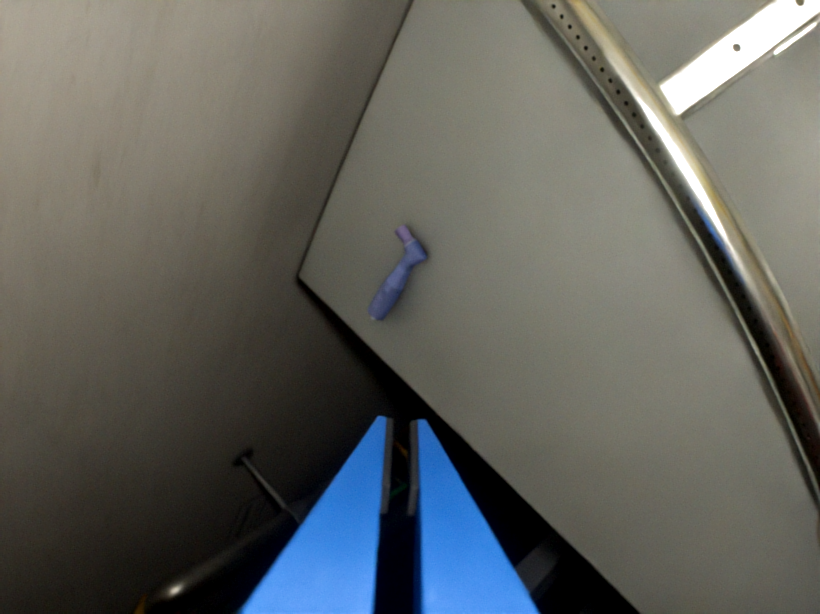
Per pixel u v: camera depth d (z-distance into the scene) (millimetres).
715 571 270
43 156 259
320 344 600
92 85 252
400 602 1934
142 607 528
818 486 195
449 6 282
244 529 813
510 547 1581
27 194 266
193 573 523
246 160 361
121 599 687
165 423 498
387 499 148
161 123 297
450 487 144
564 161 271
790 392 193
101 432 441
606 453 297
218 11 271
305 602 105
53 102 243
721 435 255
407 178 329
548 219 285
